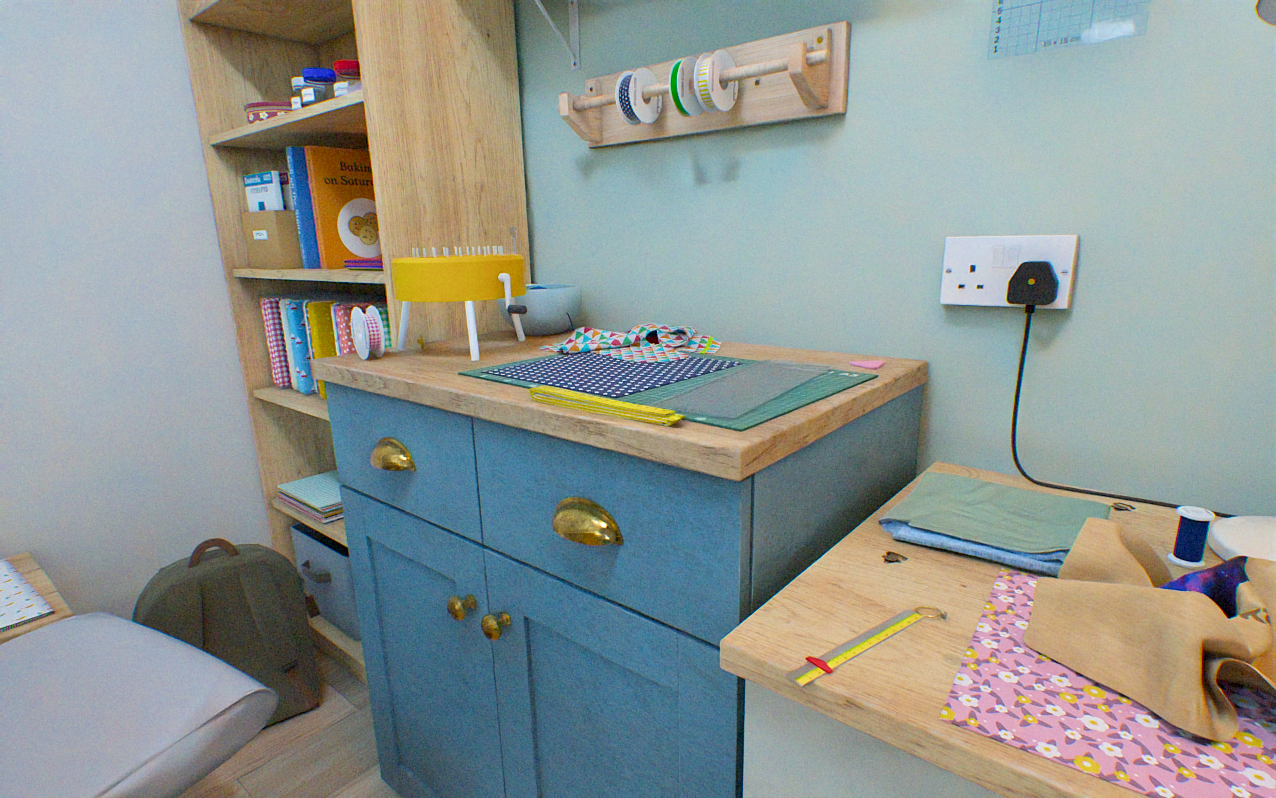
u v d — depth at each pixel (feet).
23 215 4.447
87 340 4.798
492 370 2.949
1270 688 1.455
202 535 5.559
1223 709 1.409
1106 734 1.392
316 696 5.106
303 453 6.010
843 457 2.443
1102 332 2.628
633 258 4.063
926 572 2.076
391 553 3.451
